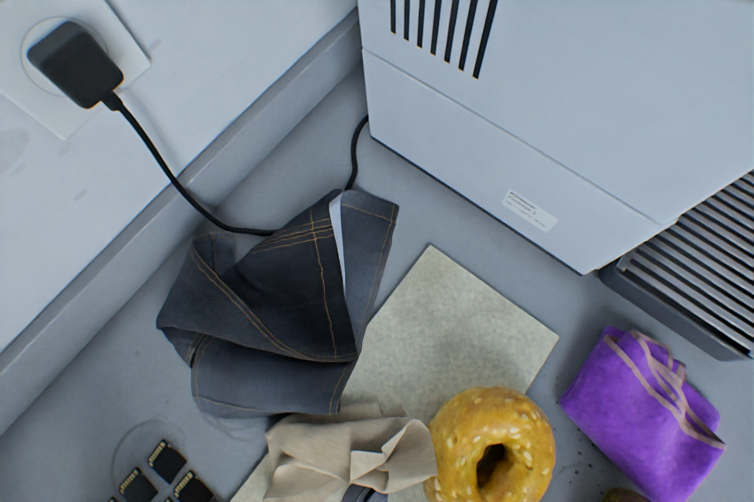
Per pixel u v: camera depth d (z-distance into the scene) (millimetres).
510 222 387
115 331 386
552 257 386
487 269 395
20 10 203
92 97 238
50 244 308
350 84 483
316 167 443
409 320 376
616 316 374
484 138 312
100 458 346
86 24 232
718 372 353
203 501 329
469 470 298
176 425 354
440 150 369
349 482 315
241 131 393
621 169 245
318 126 463
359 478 320
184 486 334
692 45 166
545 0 193
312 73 430
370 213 418
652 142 216
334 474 324
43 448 350
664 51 175
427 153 388
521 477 293
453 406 313
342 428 323
